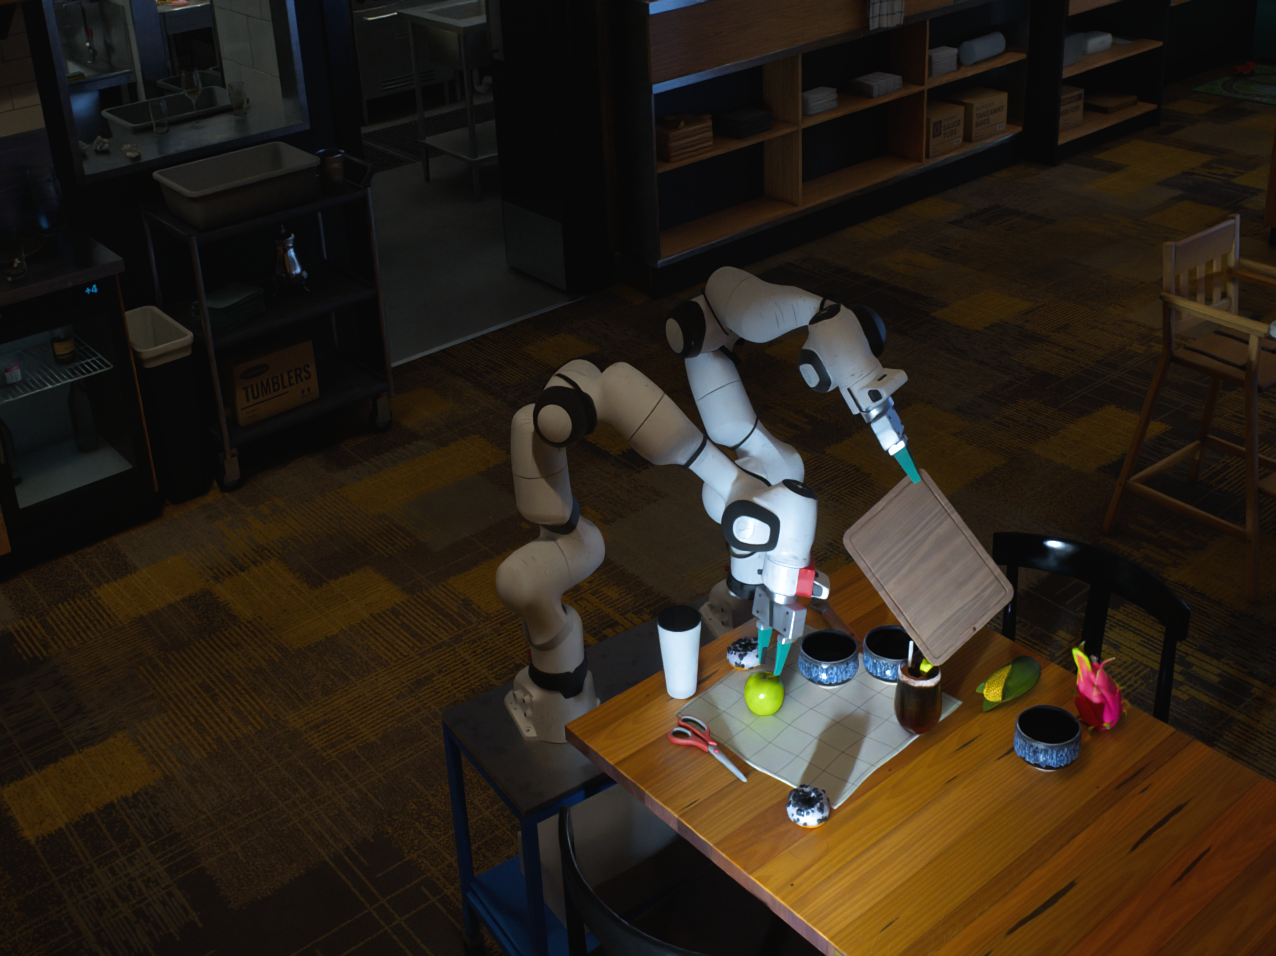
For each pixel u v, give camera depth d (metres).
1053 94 8.213
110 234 5.443
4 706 4.347
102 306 4.908
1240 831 2.472
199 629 4.651
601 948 2.723
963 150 8.028
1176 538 4.792
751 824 2.556
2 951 3.481
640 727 2.811
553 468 2.790
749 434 3.129
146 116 6.203
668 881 3.198
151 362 5.151
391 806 3.856
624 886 3.125
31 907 3.604
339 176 5.461
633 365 6.254
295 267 5.601
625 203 6.868
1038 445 5.411
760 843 2.513
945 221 7.635
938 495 2.709
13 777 4.052
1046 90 8.243
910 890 2.397
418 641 4.522
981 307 6.594
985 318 6.482
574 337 6.560
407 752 4.049
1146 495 4.690
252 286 5.507
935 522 2.703
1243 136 8.646
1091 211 7.641
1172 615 3.087
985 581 2.677
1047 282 6.812
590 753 2.776
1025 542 3.337
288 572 4.926
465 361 6.395
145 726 4.222
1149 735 2.704
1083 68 8.293
